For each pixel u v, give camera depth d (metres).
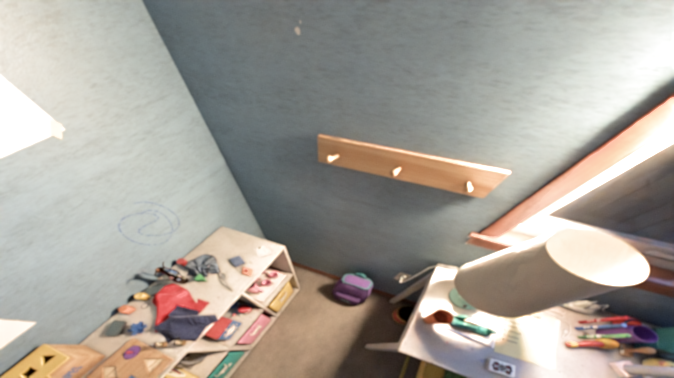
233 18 0.431
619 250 0.482
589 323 0.804
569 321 0.809
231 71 0.529
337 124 0.552
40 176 0.476
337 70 0.447
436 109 0.445
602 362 0.734
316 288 1.687
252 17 0.419
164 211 0.762
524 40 0.325
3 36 0.359
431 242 0.851
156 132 0.614
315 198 0.868
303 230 1.163
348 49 0.410
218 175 0.873
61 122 0.460
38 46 0.390
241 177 0.924
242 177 0.922
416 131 0.498
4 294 0.530
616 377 0.710
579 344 0.741
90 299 0.712
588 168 0.435
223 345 1.099
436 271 0.928
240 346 1.294
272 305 1.365
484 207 0.616
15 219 0.479
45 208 0.509
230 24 0.442
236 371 1.383
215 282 0.877
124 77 0.502
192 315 0.788
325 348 1.451
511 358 0.743
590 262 0.543
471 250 0.806
